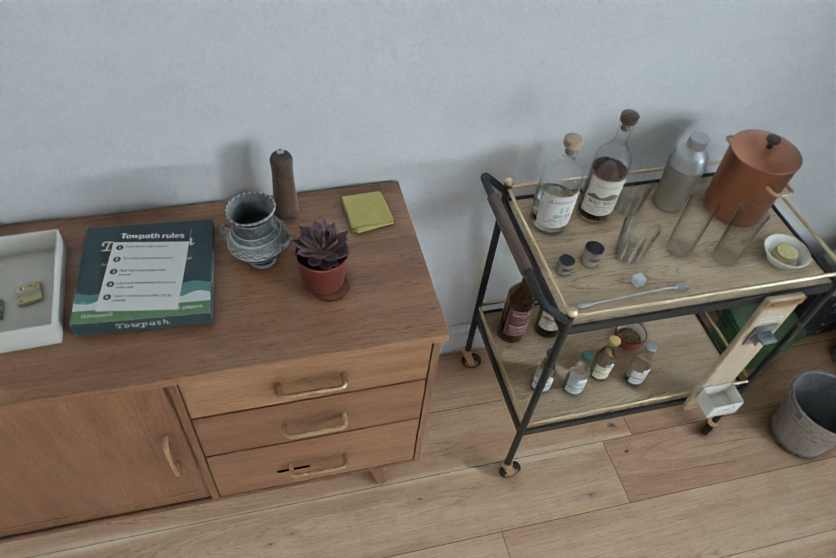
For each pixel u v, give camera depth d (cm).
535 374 179.0
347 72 134.9
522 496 194.8
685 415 215.6
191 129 136.6
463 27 133.2
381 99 141.9
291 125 141.6
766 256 156.2
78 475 144.4
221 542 181.2
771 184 151.4
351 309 134.6
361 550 182.2
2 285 132.5
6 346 122.1
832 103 176.2
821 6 150.3
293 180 142.7
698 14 144.1
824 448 201.0
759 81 163.8
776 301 148.5
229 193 151.9
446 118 149.9
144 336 127.4
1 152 130.6
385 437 163.8
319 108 140.0
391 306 135.8
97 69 122.2
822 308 223.0
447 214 174.5
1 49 115.4
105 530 181.2
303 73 132.7
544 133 160.4
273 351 127.1
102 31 117.1
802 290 151.0
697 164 152.2
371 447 166.3
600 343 195.9
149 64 123.8
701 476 202.5
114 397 125.2
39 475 140.6
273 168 138.4
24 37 114.8
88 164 137.3
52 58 118.7
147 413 132.0
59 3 111.9
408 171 159.6
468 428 207.6
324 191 155.9
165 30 119.6
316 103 138.8
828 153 192.3
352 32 128.4
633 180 181.4
